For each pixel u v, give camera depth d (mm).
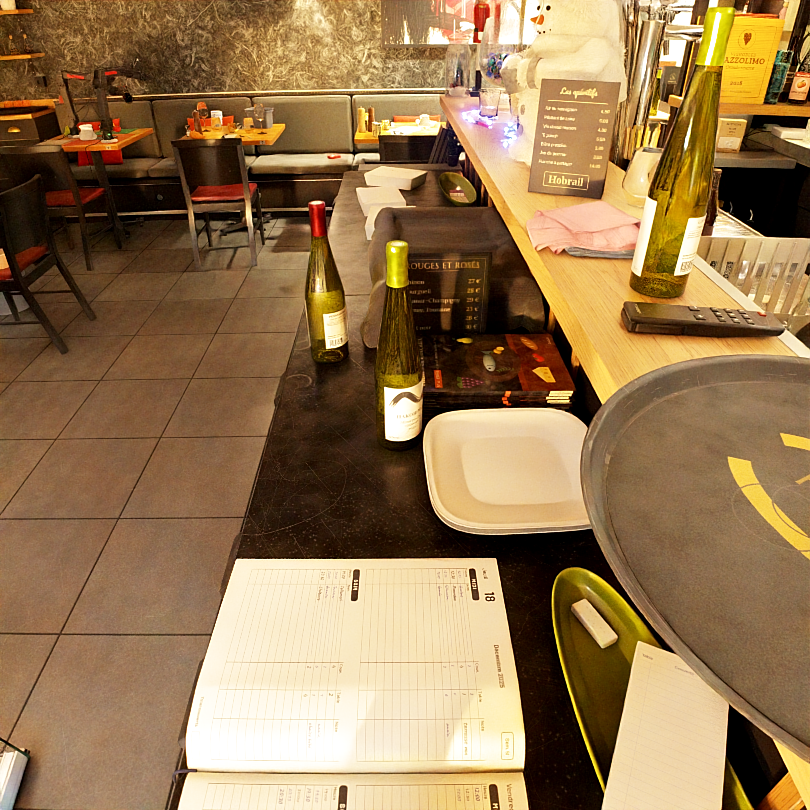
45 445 2377
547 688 599
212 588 1785
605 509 431
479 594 647
